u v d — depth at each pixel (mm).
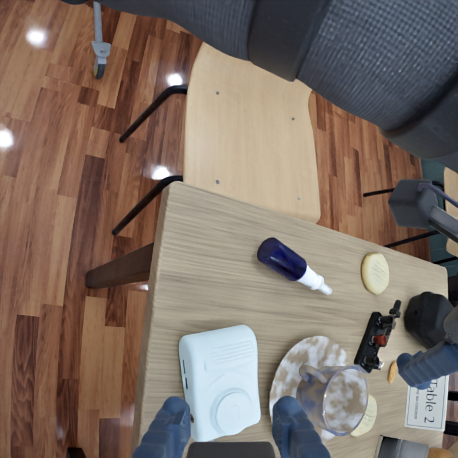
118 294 1041
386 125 97
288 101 945
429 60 69
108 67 1149
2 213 894
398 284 586
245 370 350
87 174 1053
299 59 85
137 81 1204
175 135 1251
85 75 1097
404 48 69
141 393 326
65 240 983
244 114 848
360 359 483
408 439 541
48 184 981
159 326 346
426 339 543
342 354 455
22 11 997
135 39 1228
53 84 1031
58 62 1050
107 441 928
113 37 1178
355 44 72
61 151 1017
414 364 262
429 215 203
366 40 71
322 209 1603
